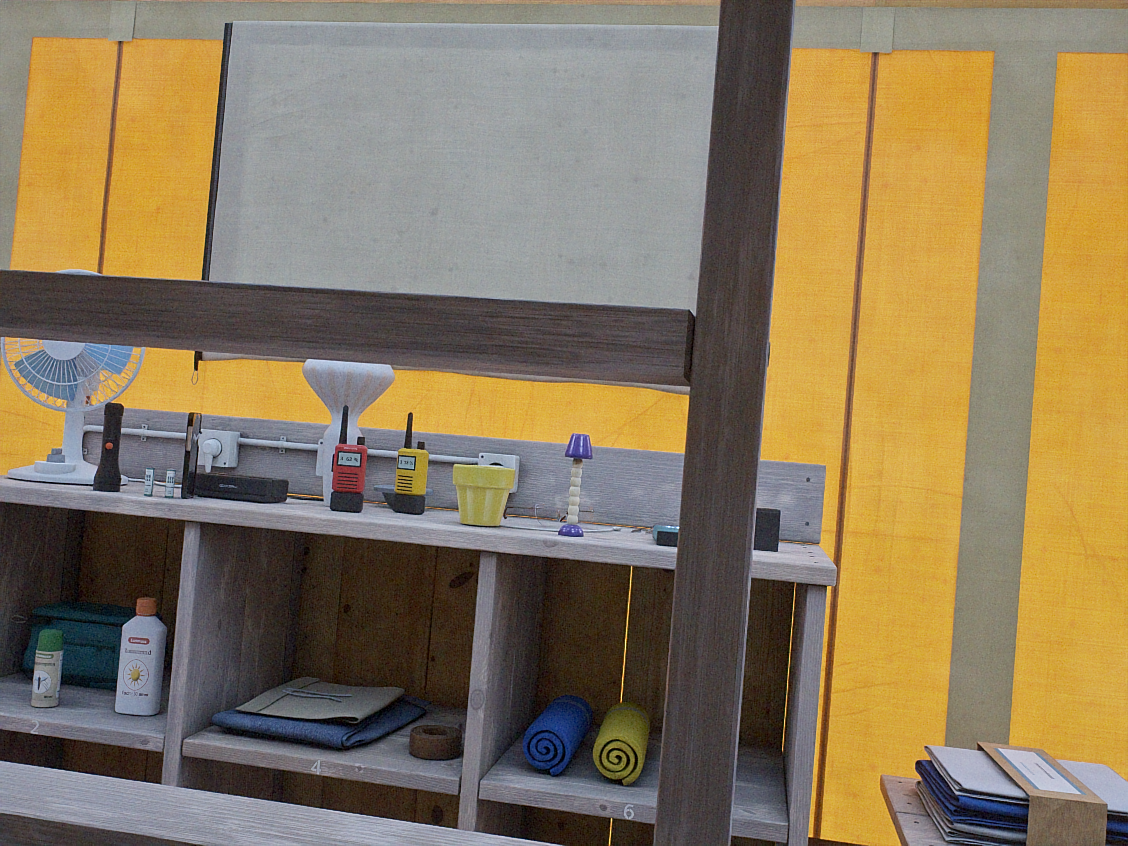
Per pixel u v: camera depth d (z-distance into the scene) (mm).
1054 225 2093
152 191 2436
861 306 2151
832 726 2125
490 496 1798
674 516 2095
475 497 1797
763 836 1626
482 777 1730
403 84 2332
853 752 2117
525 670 2007
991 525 2088
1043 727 2059
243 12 2412
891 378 2135
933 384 2121
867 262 2154
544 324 449
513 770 1773
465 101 2306
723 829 424
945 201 2132
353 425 1998
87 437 2323
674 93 2227
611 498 2118
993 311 2104
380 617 2204
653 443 2211
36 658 1916
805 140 2185
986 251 2111
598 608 2126
